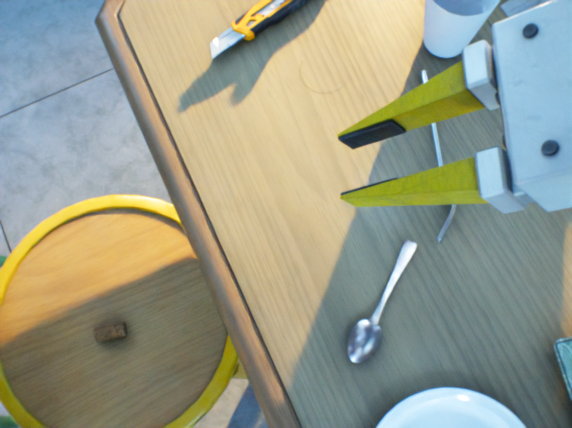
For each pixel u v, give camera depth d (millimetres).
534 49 260
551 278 653
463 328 644
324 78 724
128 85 737
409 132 702
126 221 1007
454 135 698
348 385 635
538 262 658
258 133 711
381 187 304
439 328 645
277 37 741
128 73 739
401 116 310
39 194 1518
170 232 999
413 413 622
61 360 952
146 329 957
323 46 735
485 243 665
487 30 729
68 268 989
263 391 639
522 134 254
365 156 697
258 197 691
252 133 711
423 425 622
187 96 727
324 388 636
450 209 677
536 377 628
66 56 1611
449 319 647
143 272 981
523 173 250
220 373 935
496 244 665
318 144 704
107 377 942
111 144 1542
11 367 957
